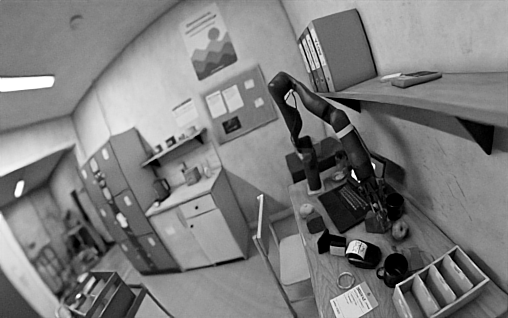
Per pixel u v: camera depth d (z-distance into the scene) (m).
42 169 2.630
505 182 0.141
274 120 1.861
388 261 0.428
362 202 0.780
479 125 0.165
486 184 0.195
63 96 1.492
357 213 0.741
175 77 1.792
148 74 1.794
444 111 0.176
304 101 0.662
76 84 1.546
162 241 1.862
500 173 0.153
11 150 0.926
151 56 1.728
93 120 2.017
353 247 0.558
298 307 1.104
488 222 0.187
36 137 1.316
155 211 1.695
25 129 1.145
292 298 1.198
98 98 1.851
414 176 0.561
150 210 1.758
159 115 1.934
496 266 0.150
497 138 0.152
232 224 1.787
